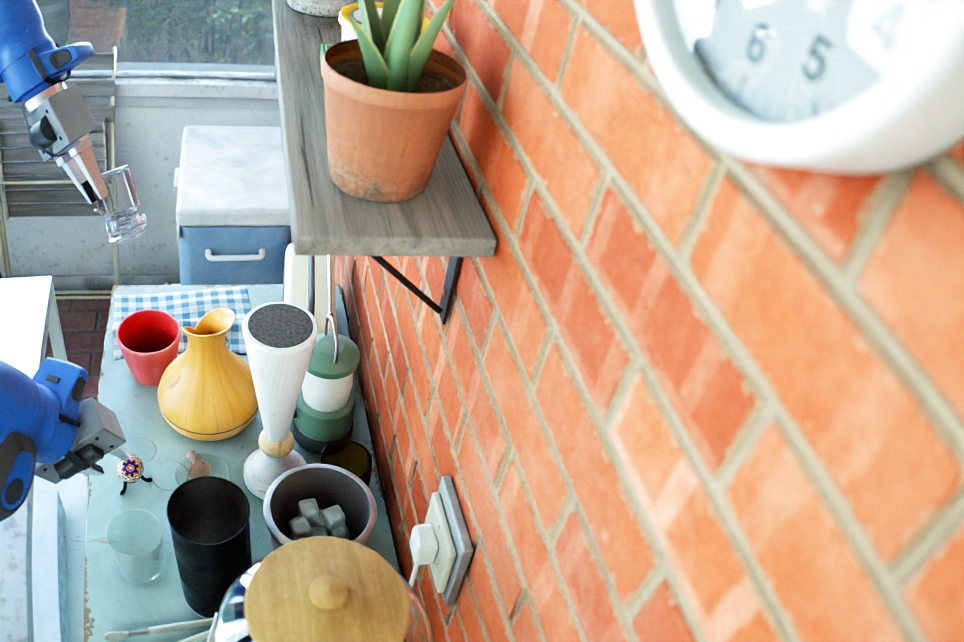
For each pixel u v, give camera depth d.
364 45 0.611
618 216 0.483
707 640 0.387
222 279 1.965
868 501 0.284
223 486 0.904
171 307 1.381
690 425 0.410
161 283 2.631
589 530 0.530
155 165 2.339
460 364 0.800
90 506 1.020
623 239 0.478
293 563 0.595
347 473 1.022
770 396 0.351
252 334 0.934
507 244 0.669
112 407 1.172
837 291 0.308
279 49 0.918
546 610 0.593
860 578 0.285
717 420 0.386
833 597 0.299
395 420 1.099
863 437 0.289
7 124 1.992
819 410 0.314
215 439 1.145
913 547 0.262
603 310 0.504
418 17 0.597
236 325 1.374
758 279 0.355
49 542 1.475
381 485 1.213
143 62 2.143
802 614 0.317
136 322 1.223
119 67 2.126
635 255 0.464
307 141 0.749
